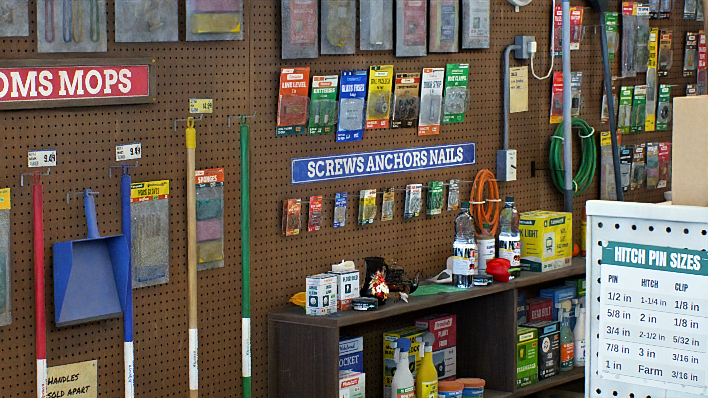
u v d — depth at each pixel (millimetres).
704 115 2336
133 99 4955
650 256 2336
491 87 6505
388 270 5714
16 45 4623
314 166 5671
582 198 7102
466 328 6332
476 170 6454
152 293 5093
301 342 5448
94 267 4816
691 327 2308
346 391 5486
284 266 5578
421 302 5721
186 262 5204
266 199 5488
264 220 5485
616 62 7269
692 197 2355
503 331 6239
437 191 6202
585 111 7082
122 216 4894
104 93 4875
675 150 2362
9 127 4619
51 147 4743
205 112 5233
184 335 5215
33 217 4704
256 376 5496
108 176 4923
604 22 7023
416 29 6026
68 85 4764
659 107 7574
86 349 4891
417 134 6135
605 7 7029
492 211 6558
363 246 5914
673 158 2365
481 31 6357
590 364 2404
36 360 4742
